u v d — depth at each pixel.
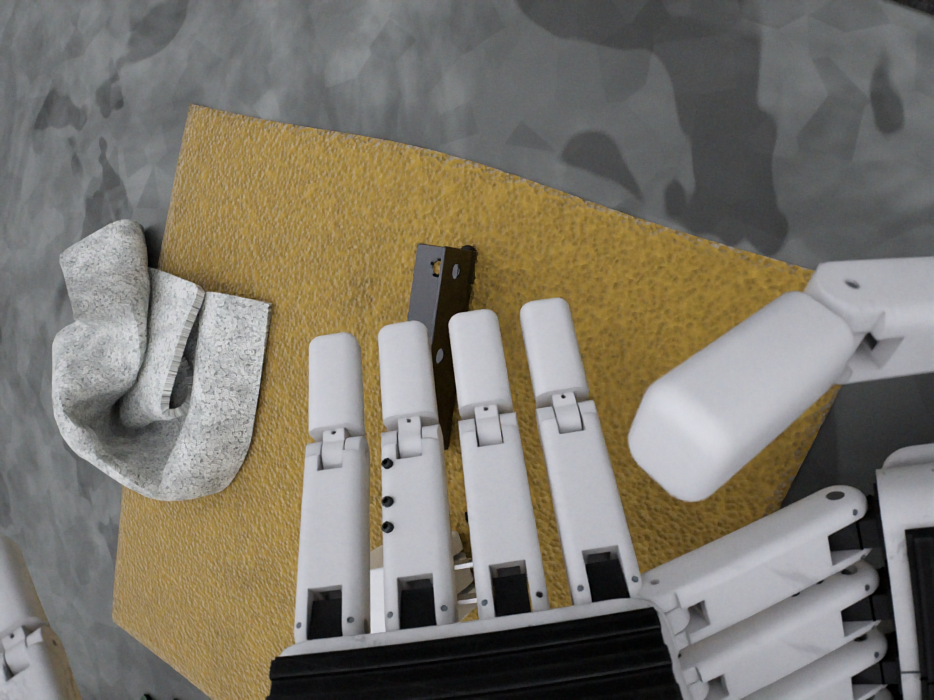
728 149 0.194
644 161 0.205
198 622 0.321
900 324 0.077
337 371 0.171
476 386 0.164
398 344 0.172
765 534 0.129
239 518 0.300
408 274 0.247
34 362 0.376
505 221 0.227
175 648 0.332
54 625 0.395
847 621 0.135
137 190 0.318
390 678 0.110
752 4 0.186
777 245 0.190
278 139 0.271
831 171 0.181
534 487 0.231
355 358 0.175
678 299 0.203
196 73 0.294
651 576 0.130
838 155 0.179
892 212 0.174
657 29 0.200
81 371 0.271
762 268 0.191
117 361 0.281
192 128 0.295
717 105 0.194
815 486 0.189
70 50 0.341
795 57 0.182
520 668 0.107
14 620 0.134
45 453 0.378
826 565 0.127
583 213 0.215
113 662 0.365
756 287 0.192
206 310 0.278
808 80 0.181
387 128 0.248
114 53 0.322
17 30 0.369
